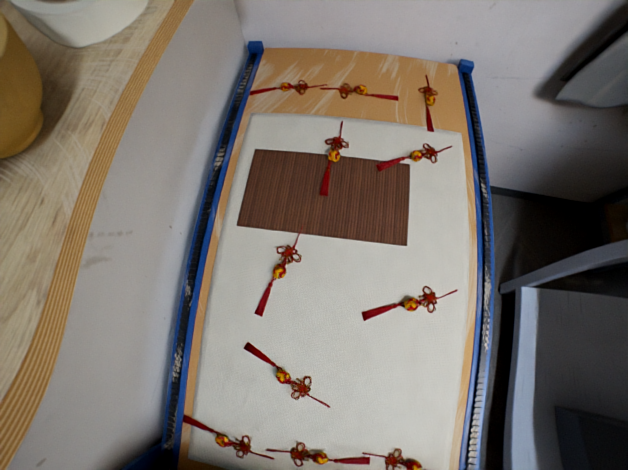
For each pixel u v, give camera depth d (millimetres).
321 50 826
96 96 199
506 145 1153
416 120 733
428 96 729
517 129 1041
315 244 651
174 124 583
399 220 652
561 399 1021
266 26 806
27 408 147
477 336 576
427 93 754
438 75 780
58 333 161
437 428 520
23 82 154
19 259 160
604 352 1063
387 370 566
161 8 229
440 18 692
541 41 684
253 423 546
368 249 642
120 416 453
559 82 788
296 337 597
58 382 333
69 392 350
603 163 1102
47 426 325
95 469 403
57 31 208
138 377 515
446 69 787
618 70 650
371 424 534
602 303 1123
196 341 603
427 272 620
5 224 169
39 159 185
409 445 514
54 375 328
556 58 720
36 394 150
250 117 760
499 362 1298
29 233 166
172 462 526
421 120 733
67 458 357
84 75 209
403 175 683
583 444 891
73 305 357
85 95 201
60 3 201
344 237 648
